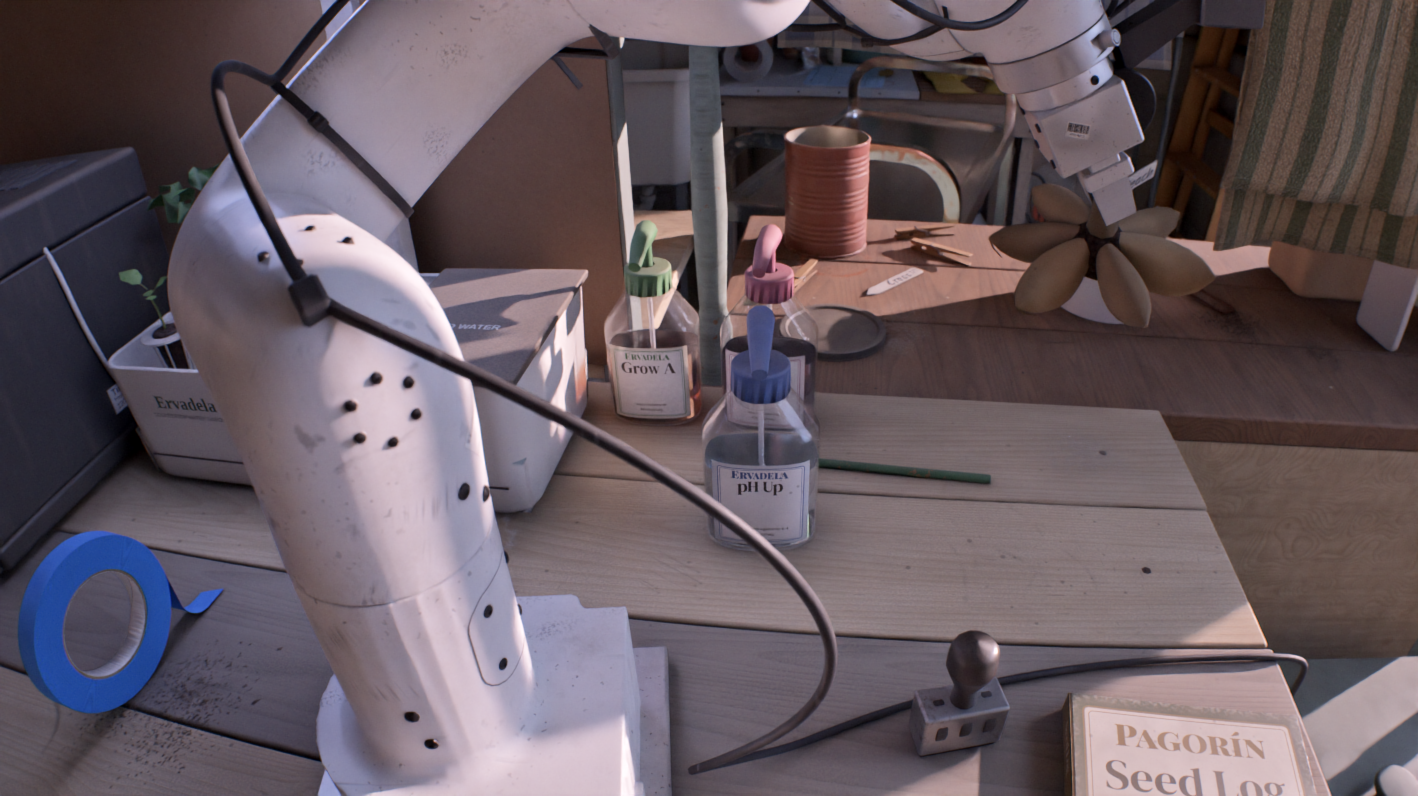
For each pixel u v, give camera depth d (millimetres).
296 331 212
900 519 567
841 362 790
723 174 668
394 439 230
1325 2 540
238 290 224
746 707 440
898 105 2150
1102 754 382
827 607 501
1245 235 710
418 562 257
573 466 632
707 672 462
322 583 252
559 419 215
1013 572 517
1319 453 692
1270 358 773
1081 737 392
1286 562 765
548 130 648
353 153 311
